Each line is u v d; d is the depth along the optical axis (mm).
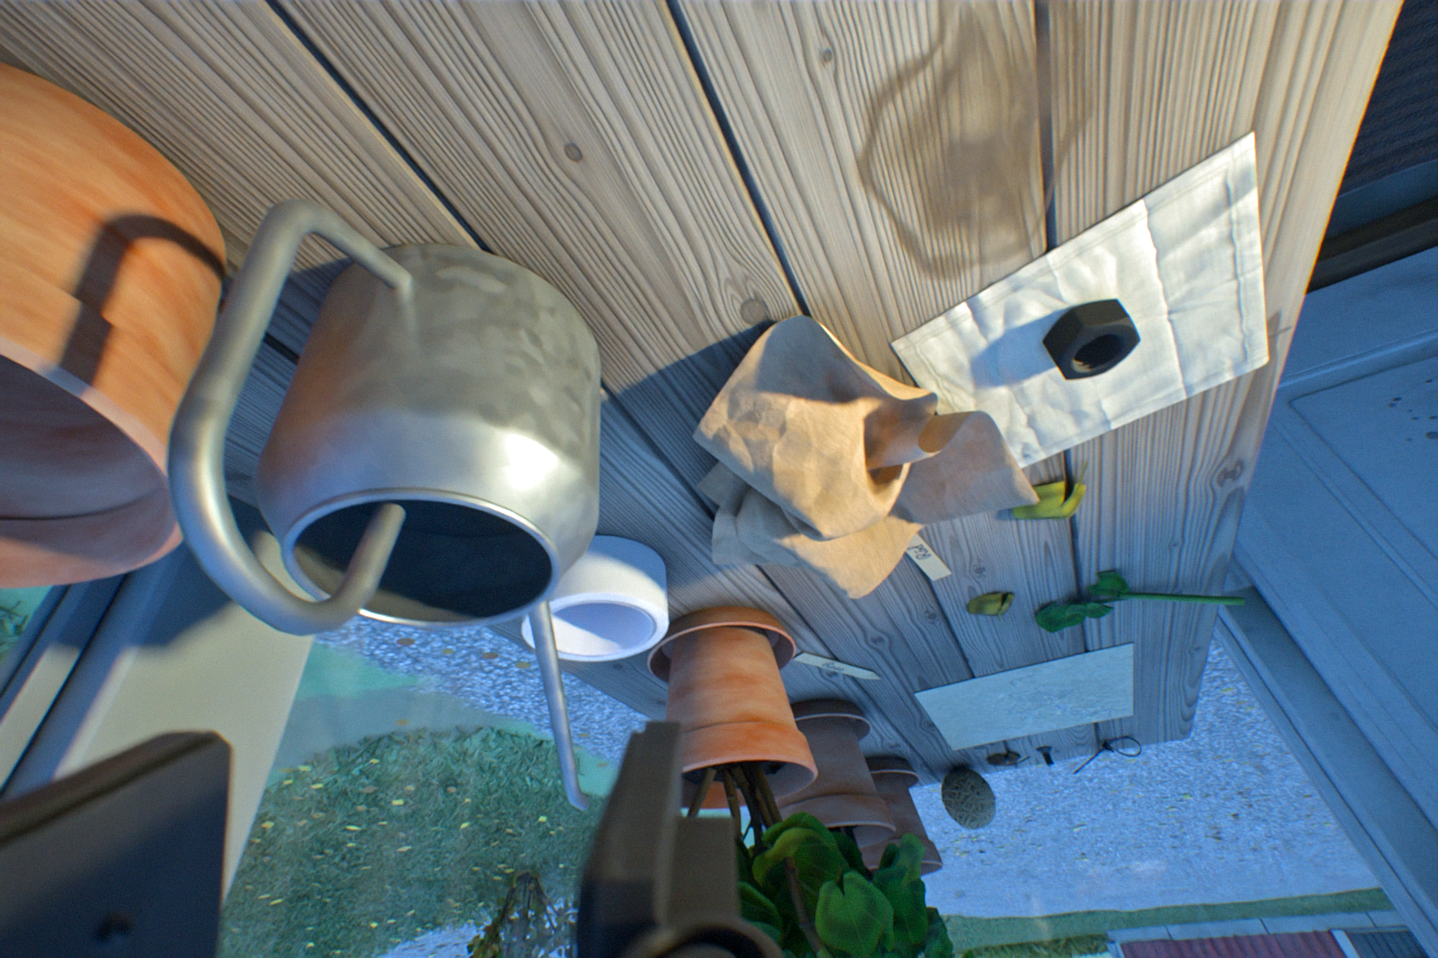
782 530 383
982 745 931
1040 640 675
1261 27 262
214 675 386
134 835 81
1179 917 11005
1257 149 298
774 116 263
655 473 419
